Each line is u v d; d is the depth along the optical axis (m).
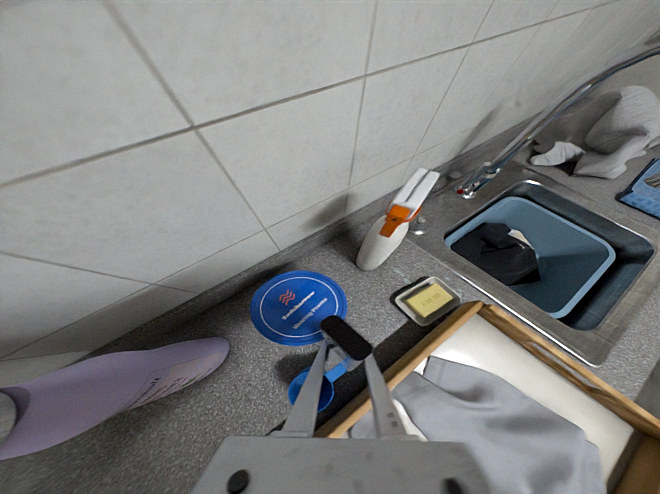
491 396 0.281
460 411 0.279
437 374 0.301
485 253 0.602
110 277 0.186
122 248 0.168
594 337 0.363
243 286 0.363
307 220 0.316
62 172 0.109
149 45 0.091
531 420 0.272
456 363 0.307
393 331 0.355
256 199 0.211
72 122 0.096
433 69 0.203
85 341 0.244
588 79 0.262
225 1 0.093
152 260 0.198
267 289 0.277
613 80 0.708
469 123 0.366
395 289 0.390
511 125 0.534
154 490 0.257
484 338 0.329
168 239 0.188
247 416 0.294
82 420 0.146
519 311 0.377
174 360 0.218
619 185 0.549
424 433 0.268
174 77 0.103
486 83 0.285
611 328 0.371
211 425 0.288
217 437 0.282
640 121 0.420
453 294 0.380
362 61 0.154
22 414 0.117
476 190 0.474
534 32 0.250
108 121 0.103
